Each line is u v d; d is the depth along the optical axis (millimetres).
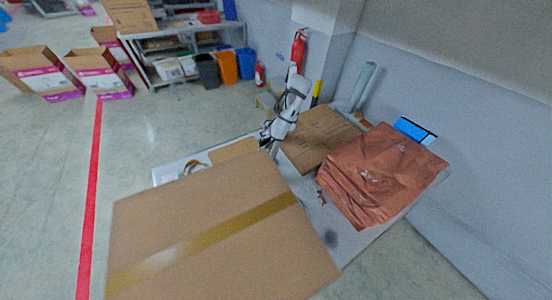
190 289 397
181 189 558
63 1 6566
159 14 2929
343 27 1420
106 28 3366
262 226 494
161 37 4292
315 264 439
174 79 3230
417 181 841
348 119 1655
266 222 502
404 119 1173
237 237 473
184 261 432
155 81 3154
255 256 445
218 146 1360
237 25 3132
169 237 465
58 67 2675
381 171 870
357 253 912
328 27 1406
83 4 5929
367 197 794
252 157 657
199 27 2846
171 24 2884
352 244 939
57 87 2774
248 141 1325
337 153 936
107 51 2657
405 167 893
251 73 3552
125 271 413
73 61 2429
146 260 429
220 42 4800
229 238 470
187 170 1203
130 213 502
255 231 485
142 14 2426
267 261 439
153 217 498
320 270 432
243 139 1336
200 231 479
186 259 435
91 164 2117
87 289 1361
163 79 3158
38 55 2447
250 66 3422
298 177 1204
